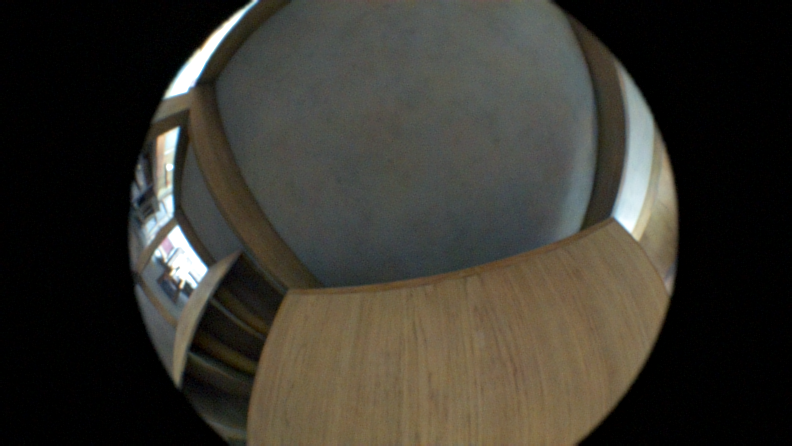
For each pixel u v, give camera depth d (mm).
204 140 109
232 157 211
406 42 121
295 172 263
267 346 195
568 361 67
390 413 98
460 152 239
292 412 84
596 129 122
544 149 206
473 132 215
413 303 223
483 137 217
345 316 235
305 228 352
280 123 196
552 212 292
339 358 173
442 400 102
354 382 139
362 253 395
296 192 291
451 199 295
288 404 96
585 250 154
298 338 210
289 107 179
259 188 279
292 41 82
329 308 256
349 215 326
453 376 123
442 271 428
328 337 206
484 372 114
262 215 318
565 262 165
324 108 192
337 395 122
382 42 120
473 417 72
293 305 283
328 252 400
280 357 175
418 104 194
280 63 111
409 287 250
